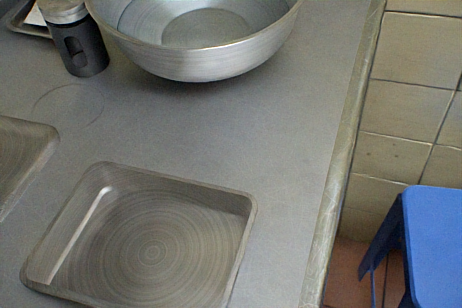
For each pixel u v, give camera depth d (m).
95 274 0.506
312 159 0.587
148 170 0.541
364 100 1.016
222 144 0.612
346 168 0.580
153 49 0.579
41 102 0.681
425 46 0.879
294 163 0.585
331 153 0.592
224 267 0.501
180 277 0.497
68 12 0.631
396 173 1.151
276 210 0.543
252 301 0.478
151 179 0.543
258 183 0.569
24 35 0.782
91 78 0.708
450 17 0.829
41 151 0.604
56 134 0.623
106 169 0.556
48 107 0.674
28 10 0.814
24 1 0.843
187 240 0.523
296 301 0.476
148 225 0.539
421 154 1.080
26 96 0.691
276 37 0.612
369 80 0.971
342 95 0.655
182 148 0.611
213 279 0.493
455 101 0.949
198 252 0.513
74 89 0.695
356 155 1.146
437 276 0.873
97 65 0.704
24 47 0.763
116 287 0.495
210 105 0.659
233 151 0.603
